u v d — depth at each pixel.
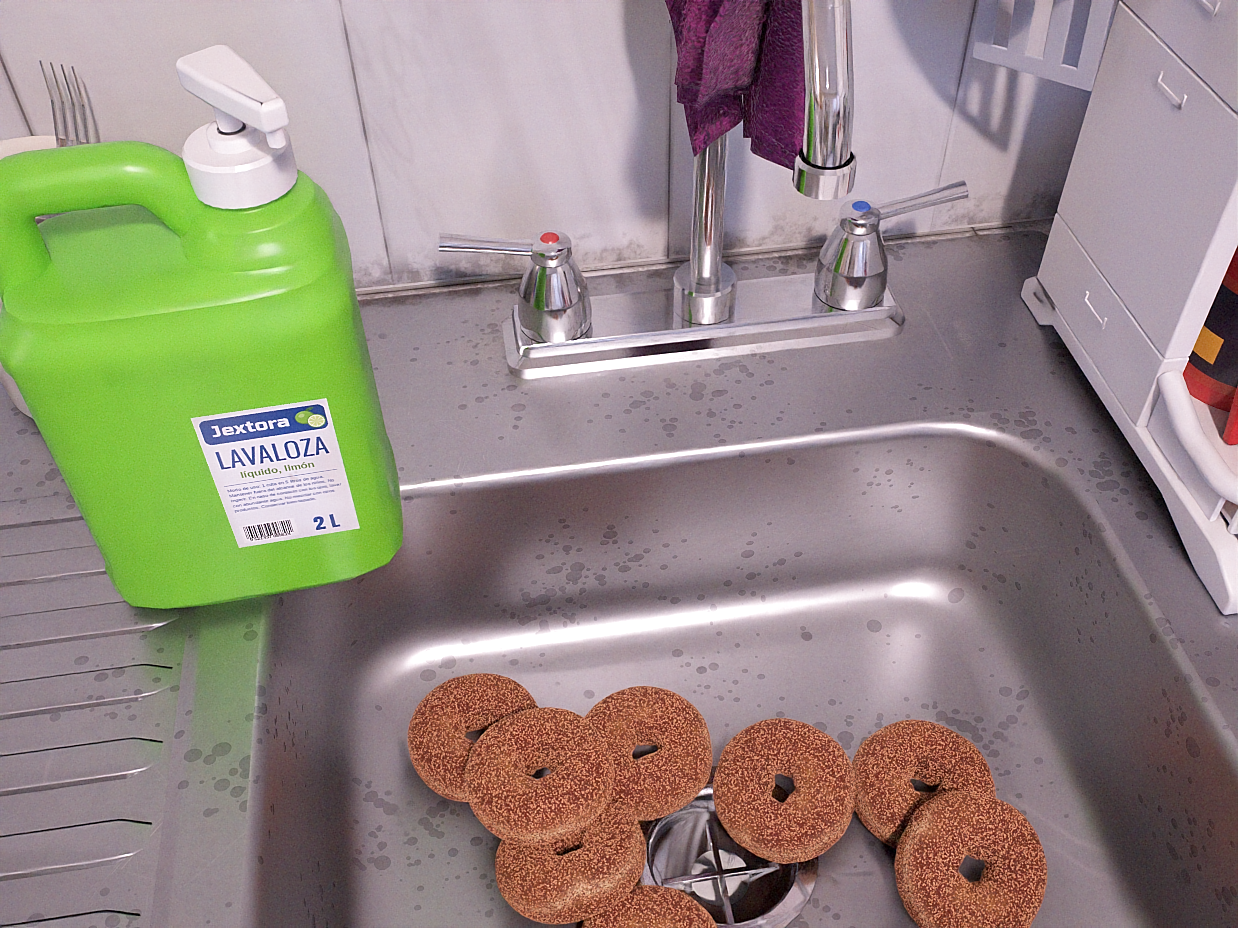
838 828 0.686
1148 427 0.704
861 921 0.675
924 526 0.805
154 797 0.579
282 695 0.640
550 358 0.781
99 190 0.509
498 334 0.817
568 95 0.778
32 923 0.534
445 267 0.857
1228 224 0.606
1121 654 0.674
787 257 0.874
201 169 0.507
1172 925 0.641
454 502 0.728
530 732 0.694
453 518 0.737
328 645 0.736
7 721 0.610
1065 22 0.677
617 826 0.668
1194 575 0.662
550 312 0.759
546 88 0.772
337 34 0.726
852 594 0.824
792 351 0.800
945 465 0.768
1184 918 0.633
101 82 0.724
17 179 0.502
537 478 0.728
